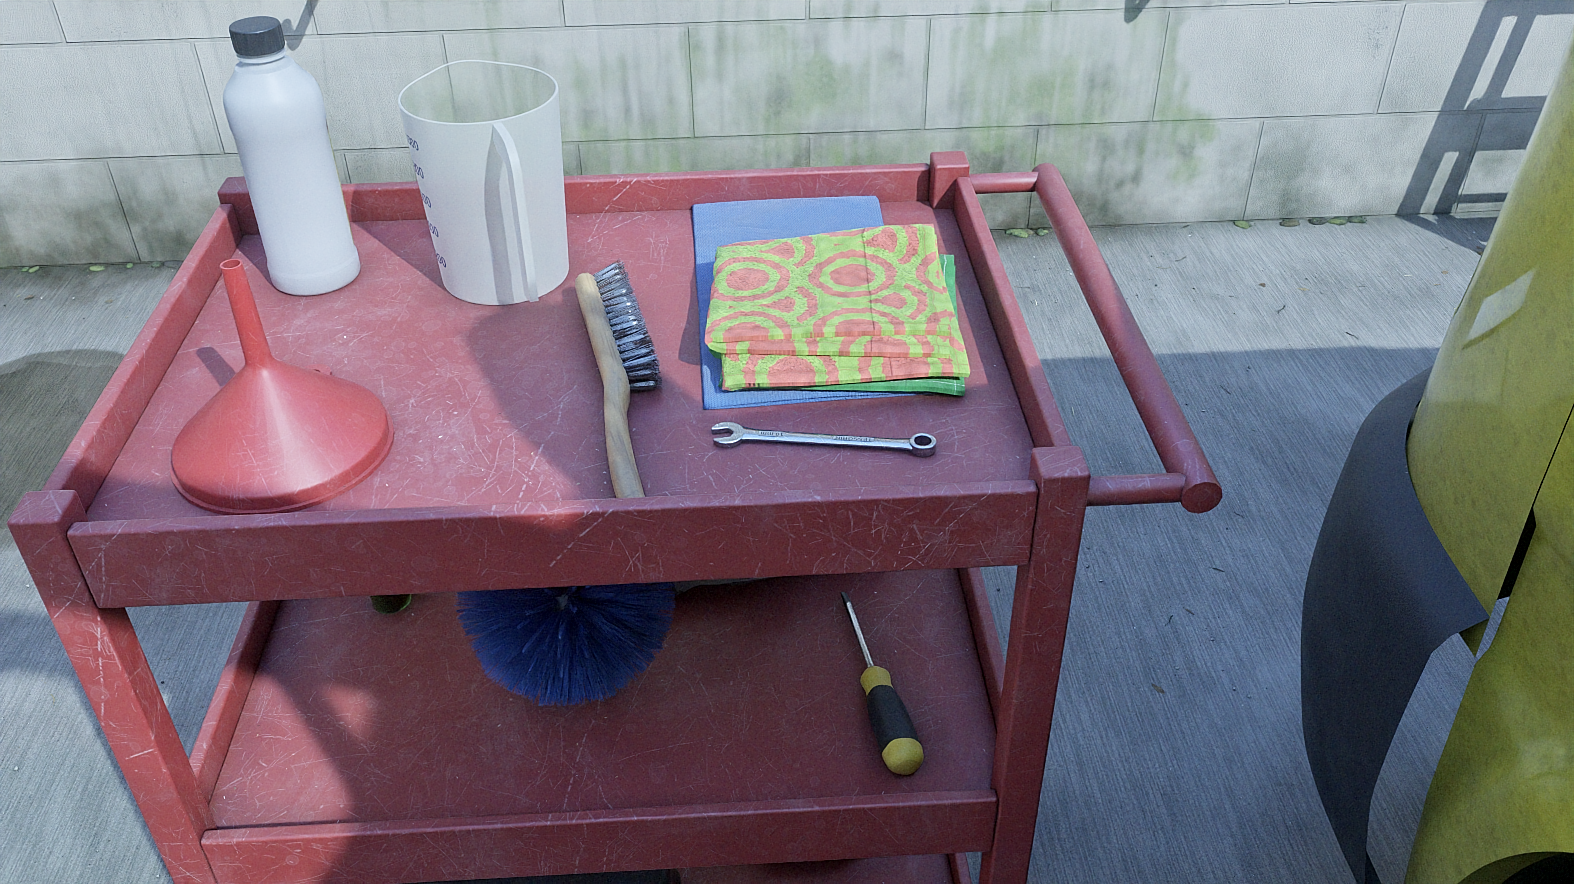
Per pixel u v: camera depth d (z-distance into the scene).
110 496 0.836
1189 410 2.238
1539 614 0.885
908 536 0.797
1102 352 2.385
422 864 0.956
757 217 1.119
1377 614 1.026
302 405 0.834
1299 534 1.980
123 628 0.830
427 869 0.959
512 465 0.856
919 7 2.472
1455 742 0.993
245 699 1.077
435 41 2.461
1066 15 2.496
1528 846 0.877
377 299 1.027
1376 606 1.028
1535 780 0.869
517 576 0.799
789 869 1.310
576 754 1.025
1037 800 0.951
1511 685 0.922
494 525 0.774
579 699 1.070
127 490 0.841
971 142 2.637
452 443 0.876
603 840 0.951
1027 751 0.919
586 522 0.777
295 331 0.991
